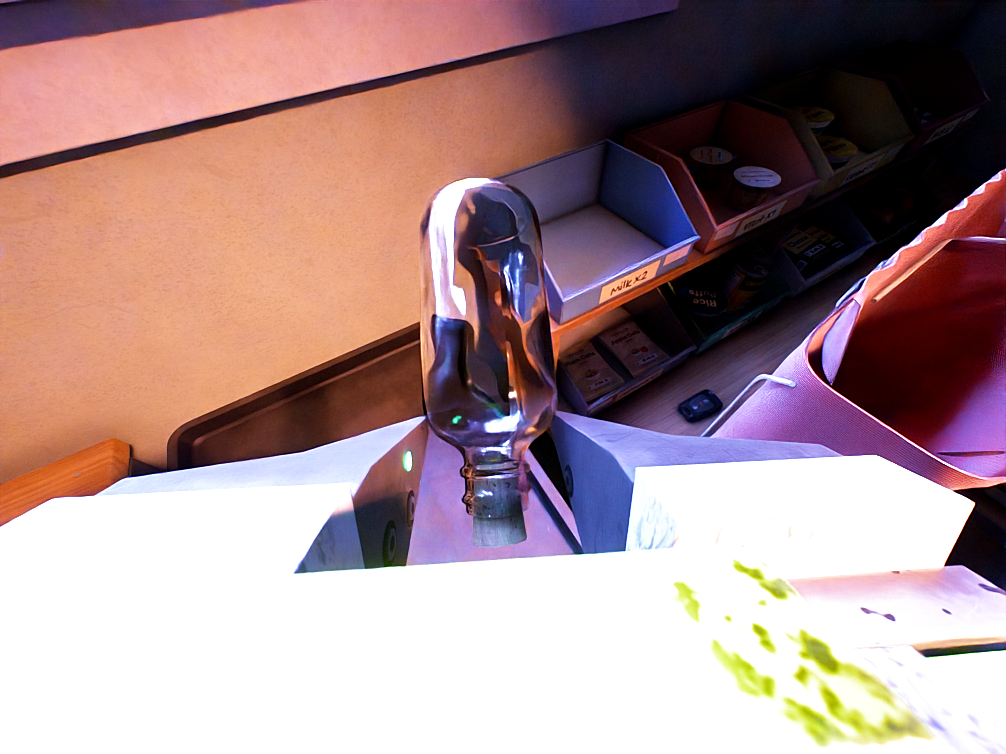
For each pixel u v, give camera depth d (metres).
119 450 0.515
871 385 0.454
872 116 0.694
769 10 0.610
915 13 0.820
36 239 0.356
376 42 0.368
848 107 0.717
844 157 0.615
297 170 0.426
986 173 1.030
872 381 0.451
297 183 0.436
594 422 0.088
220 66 0.325
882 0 0.735
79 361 0.450
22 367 0.424
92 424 0.514
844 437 0.228
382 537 0.060
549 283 0.466
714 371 0.661
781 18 0.635
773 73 0.721
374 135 0.442
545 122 0.545
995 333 0.342
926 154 0.843
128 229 0.386
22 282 0.372
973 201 0.233
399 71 0.395
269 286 0.505
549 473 1.329
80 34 0.277
